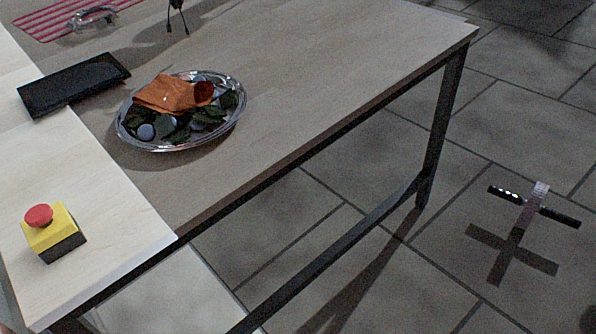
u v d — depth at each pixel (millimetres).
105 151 819
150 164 774
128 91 980
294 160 791
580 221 1299
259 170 727
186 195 703
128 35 1218
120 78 988
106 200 716
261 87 926
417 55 949
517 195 1406
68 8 1439
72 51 1181
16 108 982
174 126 817
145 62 1079
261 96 899
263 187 768
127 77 998
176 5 971
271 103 875
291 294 1122
